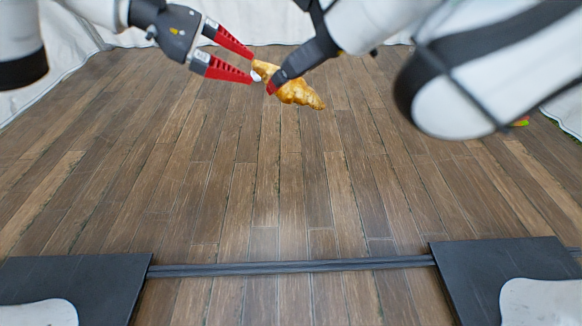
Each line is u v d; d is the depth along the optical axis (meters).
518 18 0.112
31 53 0.211
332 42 0.262
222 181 0.541
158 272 0.390
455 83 0.139
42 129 0.659
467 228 0.467
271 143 0.628
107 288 0.366
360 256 0.429
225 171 0.561
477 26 0.131
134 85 0.820
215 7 0.936
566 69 0.114
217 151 0.606
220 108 0.731
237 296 0.384
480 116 0.147
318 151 0.609
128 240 0.445
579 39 0.104
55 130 0.657
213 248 0.437
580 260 0.424
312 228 0.466
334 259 0.407
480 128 0.155
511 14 0.117
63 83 0.828
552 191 0.529
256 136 0.646
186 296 0.383
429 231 0.463
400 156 0.600
